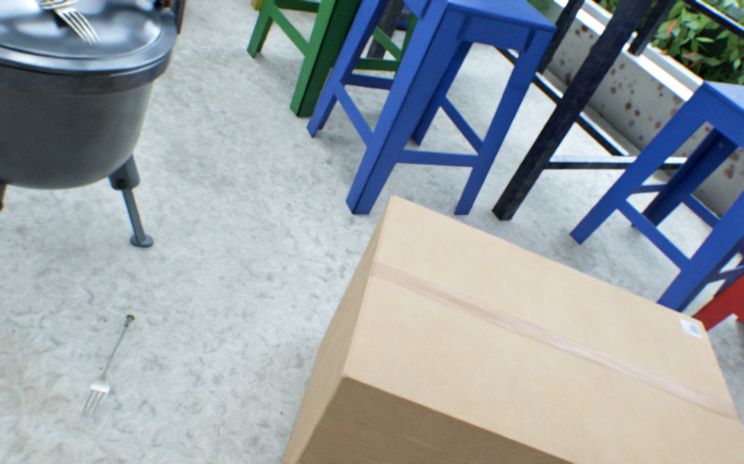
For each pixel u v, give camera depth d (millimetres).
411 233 732
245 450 783
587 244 1492
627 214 1373
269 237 1100
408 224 744
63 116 680
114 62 666
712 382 726
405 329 609
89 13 699
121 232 983
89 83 651
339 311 844
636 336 741
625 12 1128
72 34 660
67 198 996
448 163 1256
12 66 611
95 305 864
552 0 2372
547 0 2392
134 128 782
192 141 1232
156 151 1167
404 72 1101
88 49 656
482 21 1054
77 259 913
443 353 603
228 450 775
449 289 676
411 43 1085
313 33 1371
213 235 1053
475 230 789
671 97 1999
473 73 2086
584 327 717
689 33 3052
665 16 2070
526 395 600
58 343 801
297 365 912
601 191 1747
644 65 2102
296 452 660
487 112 1878
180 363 843
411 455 592
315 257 1104
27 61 612
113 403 767
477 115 1834
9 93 643
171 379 820
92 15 699
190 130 1257
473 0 1061
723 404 701
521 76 1177
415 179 1431
